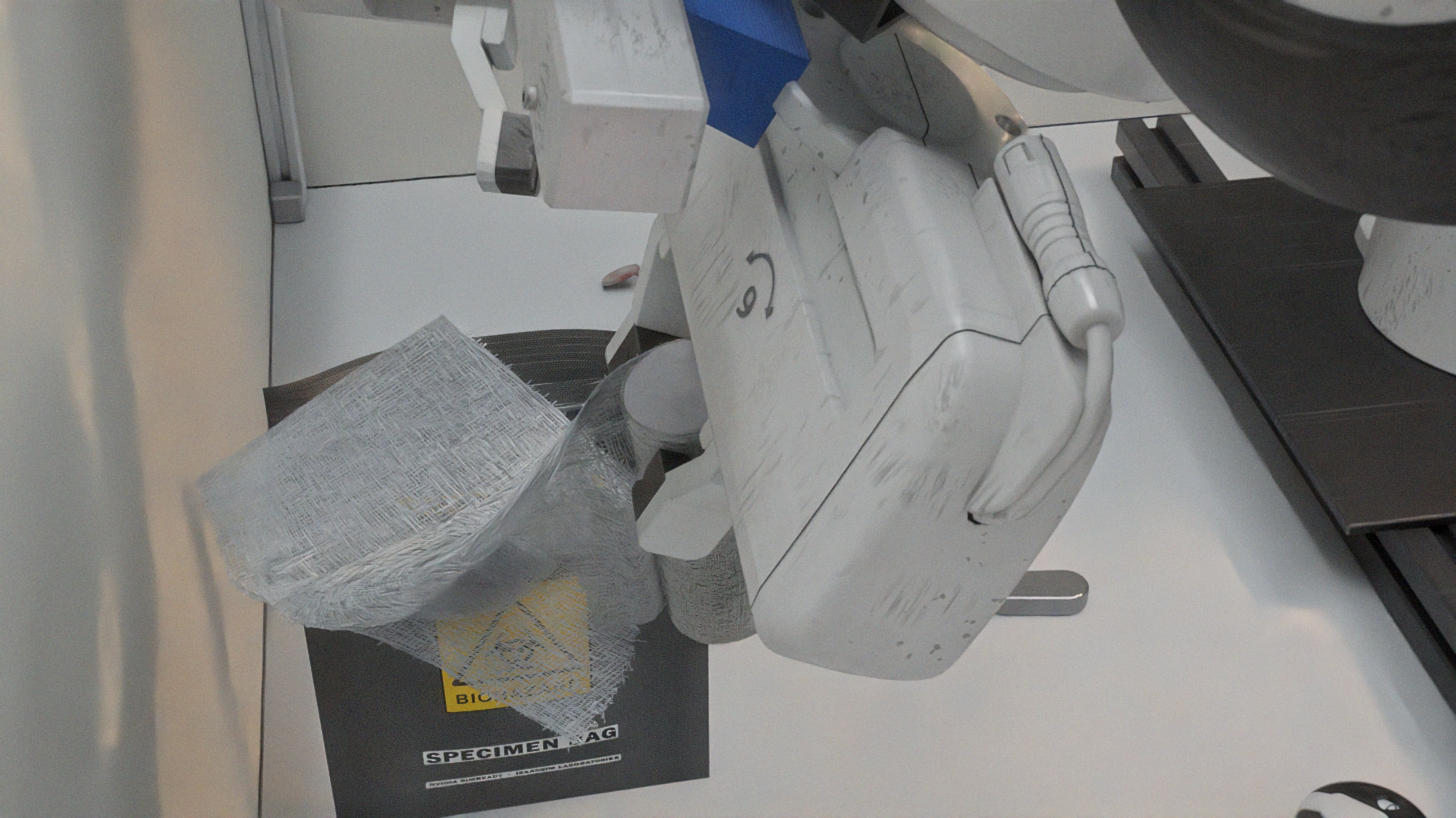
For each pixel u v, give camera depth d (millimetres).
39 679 431
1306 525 948
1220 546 936
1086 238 331
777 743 835
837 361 361
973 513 336
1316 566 925
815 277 375
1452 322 959
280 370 1049
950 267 337
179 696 627
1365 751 832
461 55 513
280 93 1138
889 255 347
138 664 558
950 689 861
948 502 334
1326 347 985
